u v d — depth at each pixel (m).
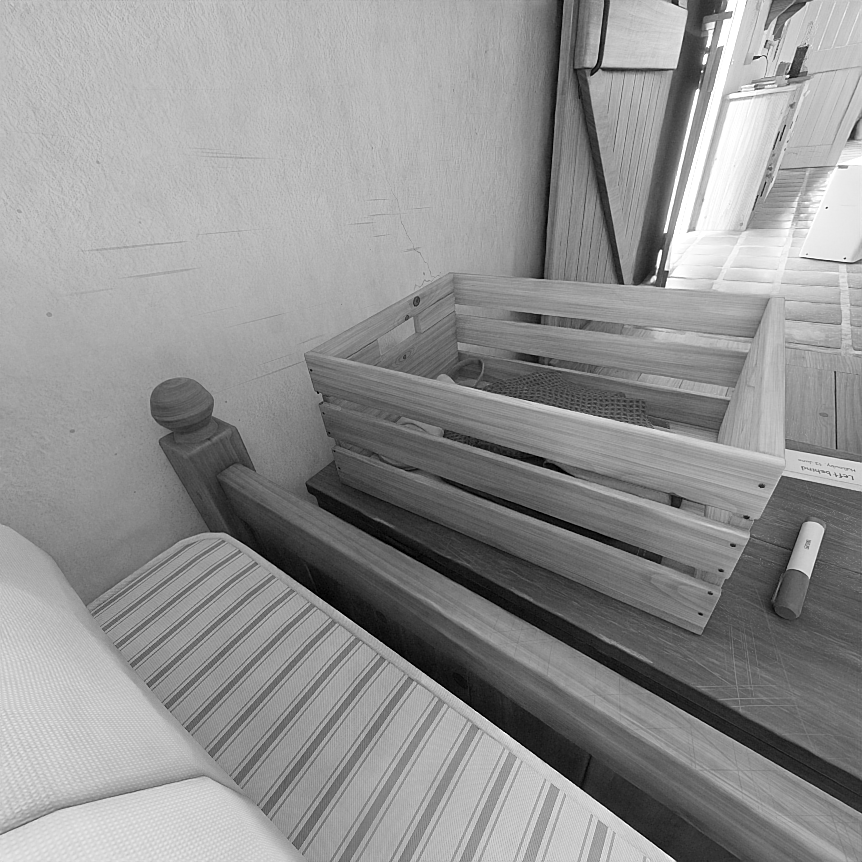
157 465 0.535
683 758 0.245
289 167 0.568
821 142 4.943
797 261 2.547
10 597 0.183
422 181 0.781
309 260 0.631
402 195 0.749
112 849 0.092
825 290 2.161
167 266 0.484
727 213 3.200
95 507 0.493
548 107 1.078
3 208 0.375
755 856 0.248
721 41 2.739
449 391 0.391
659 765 0.258
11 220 0.380
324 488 0.592
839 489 0.509
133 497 0.523
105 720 0.129
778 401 0.325
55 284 0.413
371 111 0.650
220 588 0.428
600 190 1.194
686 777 0.248
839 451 0.560
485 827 0.268
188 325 0.519
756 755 0.244
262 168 0.540
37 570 0.223
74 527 0.482
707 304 0.523
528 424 0.362
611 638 0.390
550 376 0.646
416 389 0.413
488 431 0.391
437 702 0.330
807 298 2.105
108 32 0.399
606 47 0.922
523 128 1.010
